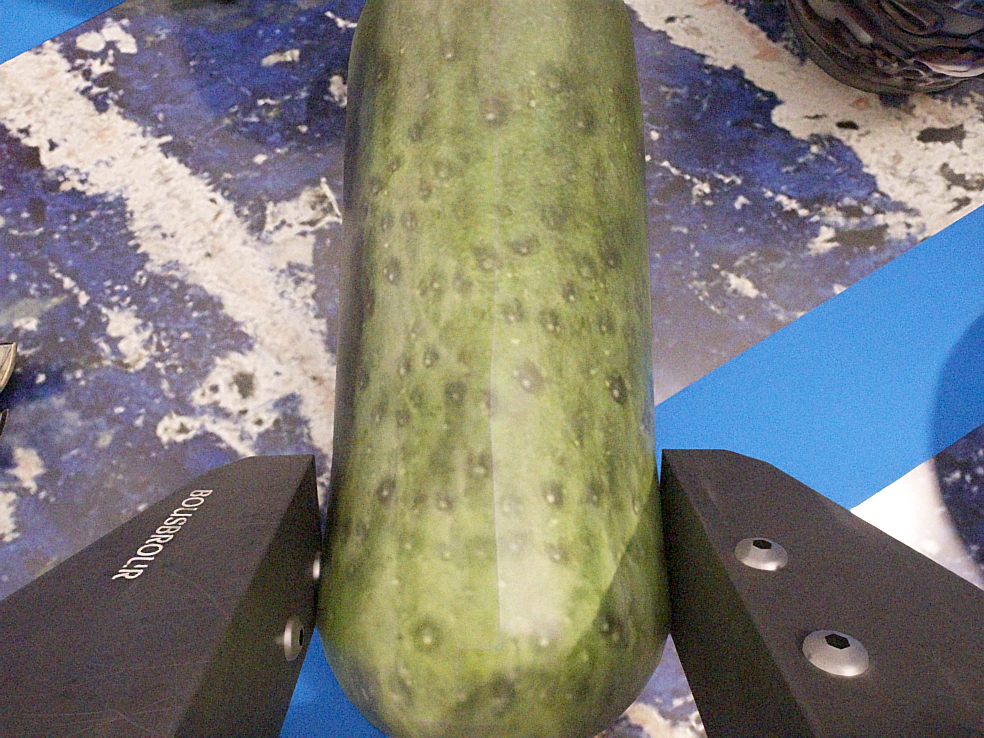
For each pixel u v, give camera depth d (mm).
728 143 168
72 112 166
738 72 172
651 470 117
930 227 166
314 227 162
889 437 157
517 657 97
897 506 154
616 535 106
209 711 74
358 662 105
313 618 119
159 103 167
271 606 96
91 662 75
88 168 164
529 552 100
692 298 161
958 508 154
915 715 67
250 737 87
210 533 98
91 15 170
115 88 167
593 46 121
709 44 173
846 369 159
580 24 120
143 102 167
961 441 157
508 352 106
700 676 100
